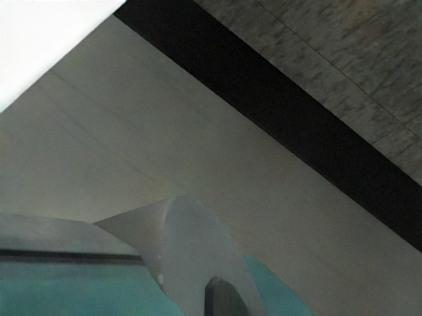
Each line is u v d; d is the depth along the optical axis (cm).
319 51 113.9
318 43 113.2
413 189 124.7
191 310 6.1
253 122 109.4
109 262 5.4
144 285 5.6
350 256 110.2
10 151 84.6
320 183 112.7
